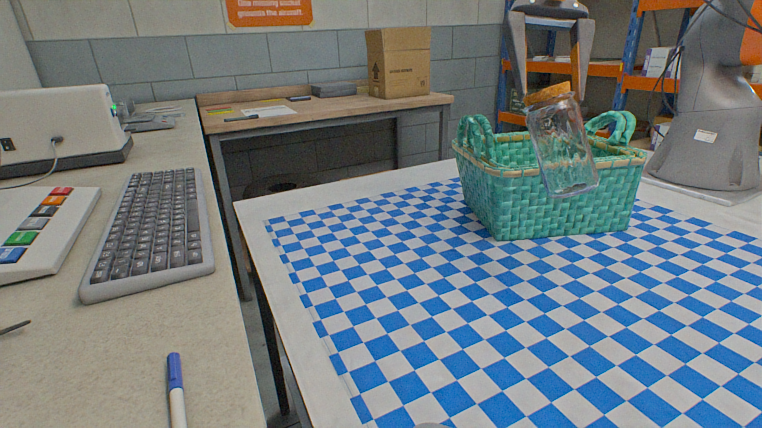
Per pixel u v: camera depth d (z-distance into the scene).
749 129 0.898
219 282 0.439
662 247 0.727
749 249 0.707
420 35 1.907
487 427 0.410
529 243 0.762
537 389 0.451
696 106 0.936
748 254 0.692
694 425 0.402
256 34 2.051
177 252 0.464
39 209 0.589
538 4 0.538
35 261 0.465
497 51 2.740
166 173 0.756
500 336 0.532
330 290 0.648
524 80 0.512
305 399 0.453
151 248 0.483
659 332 0.526
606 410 0.422
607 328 0.537
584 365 0.480
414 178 1.145
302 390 0.465
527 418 0.418
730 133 0.904
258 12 2.016
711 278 0.632
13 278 0.447
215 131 1.560
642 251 0.717
